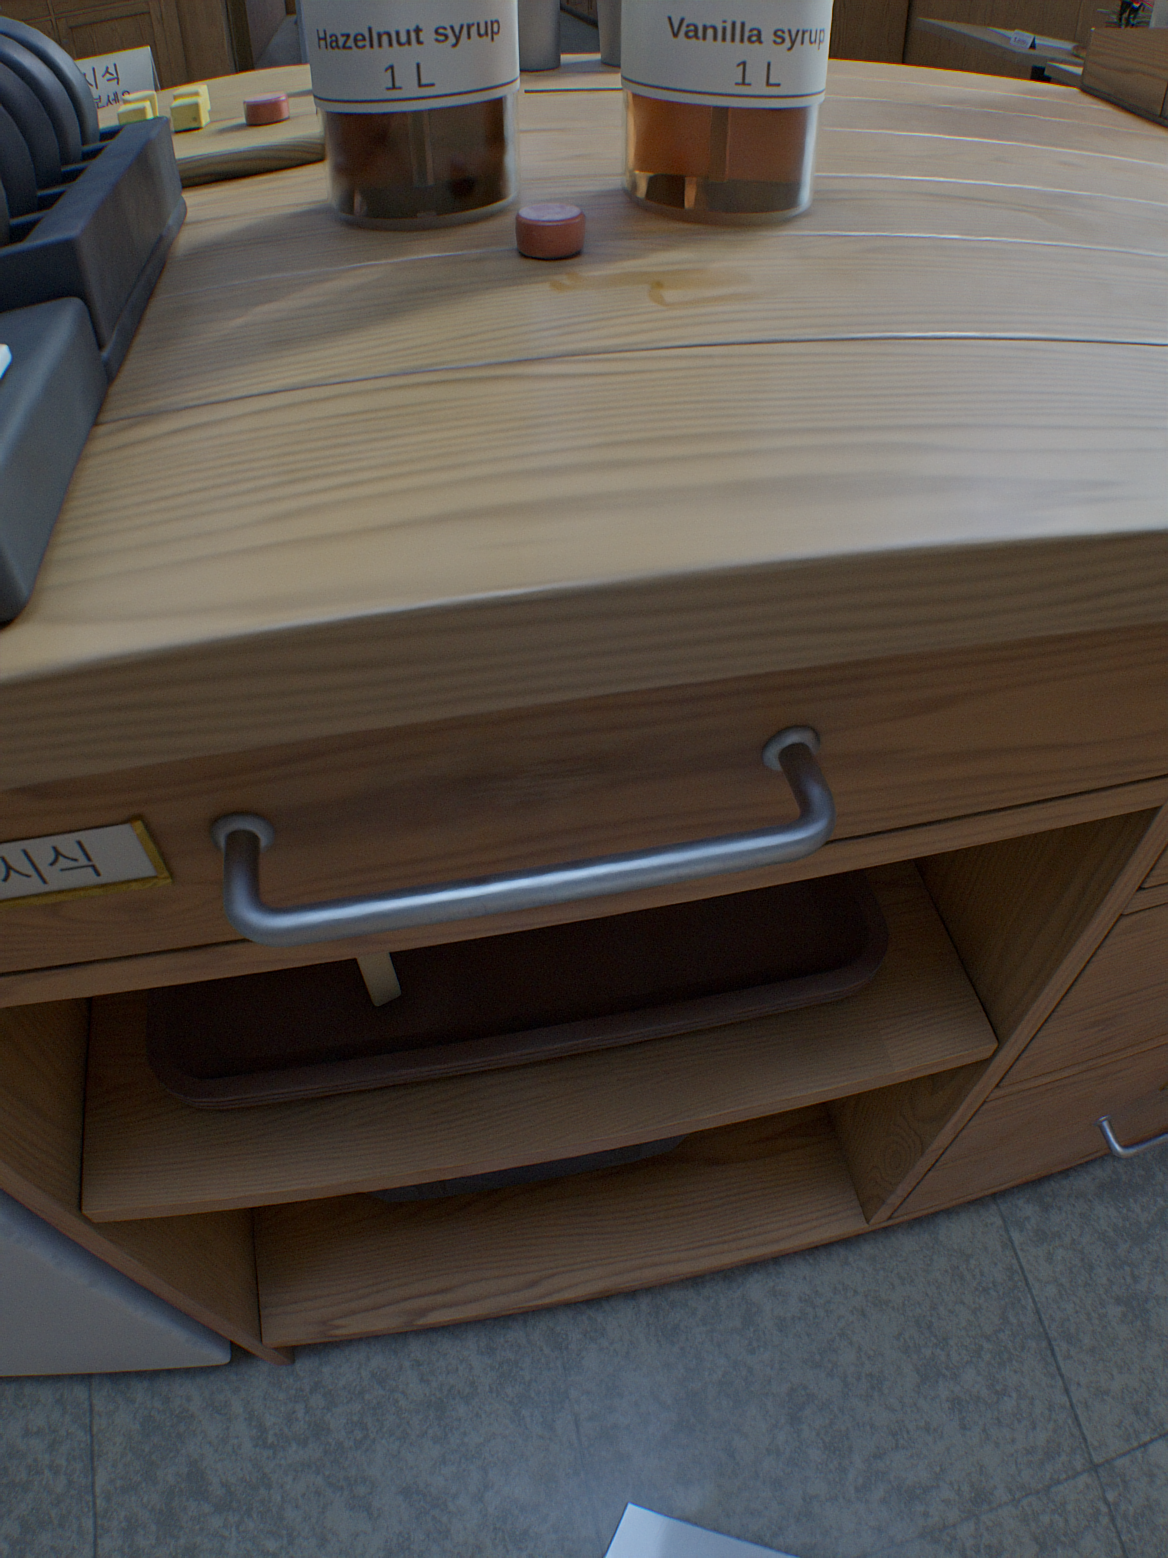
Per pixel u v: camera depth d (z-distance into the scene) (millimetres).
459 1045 508
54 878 268
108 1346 643
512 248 338
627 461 234
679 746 285
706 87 314
